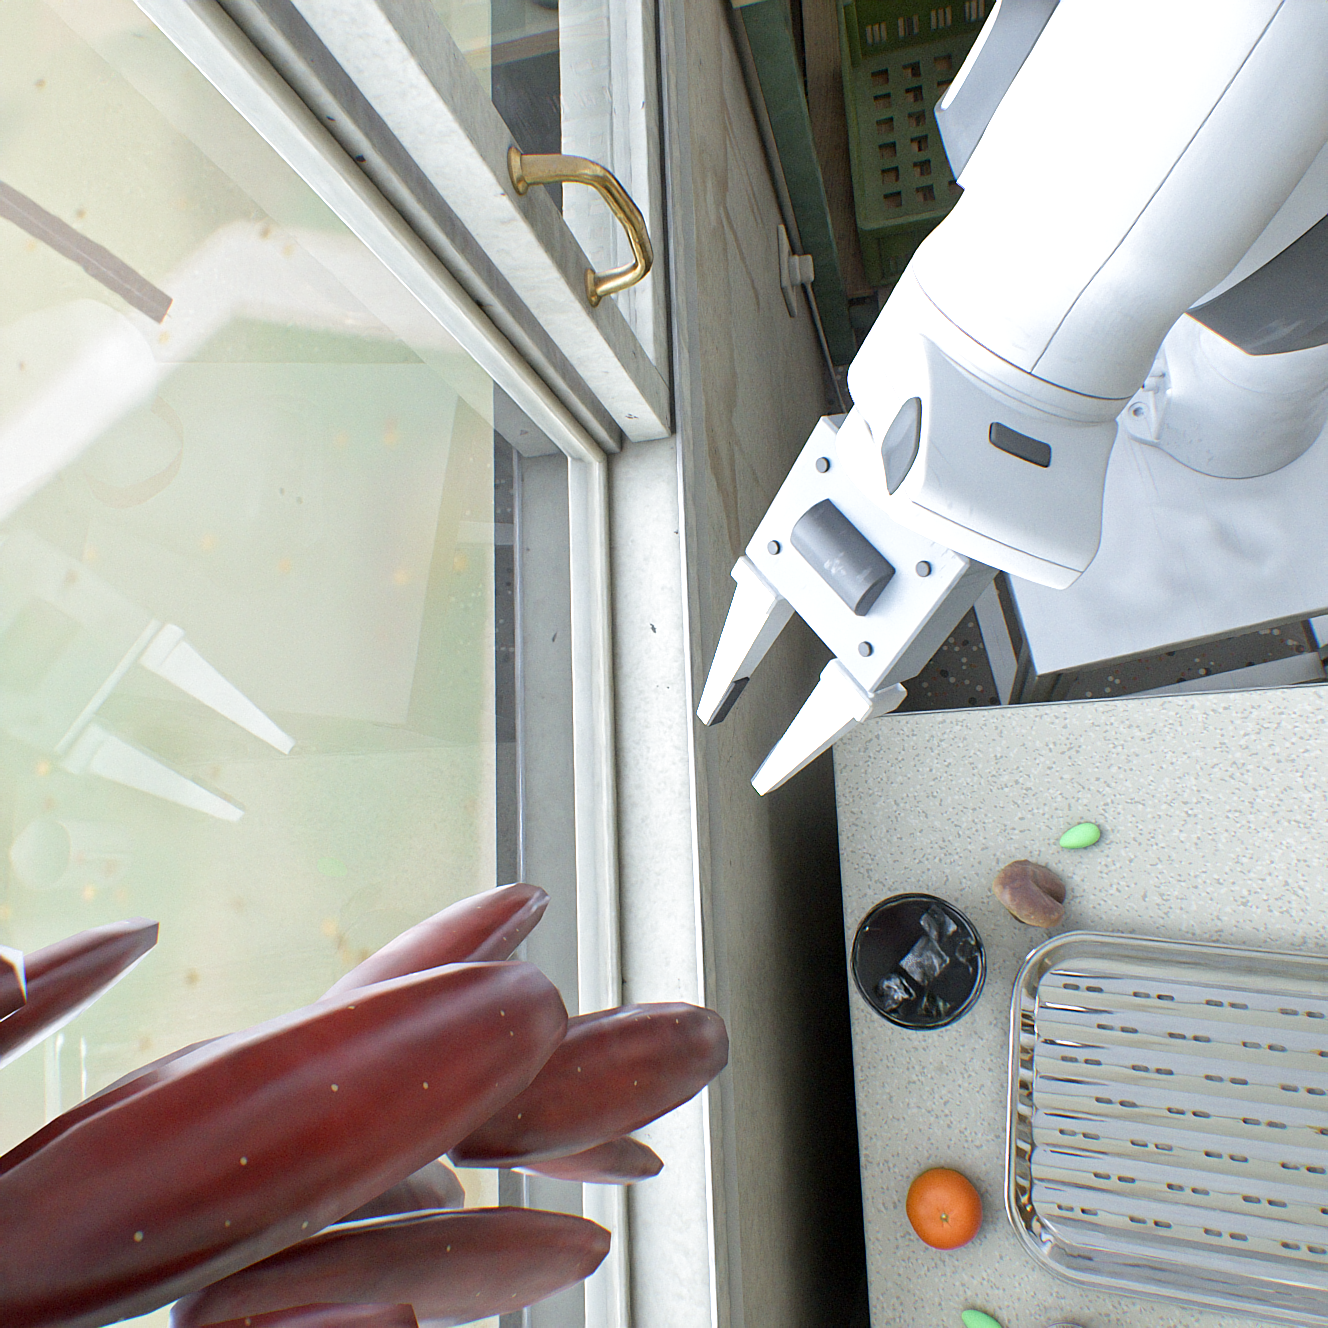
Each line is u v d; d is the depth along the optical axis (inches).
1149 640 37.82
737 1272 28.19
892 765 35.17
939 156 67.02
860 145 68.51
